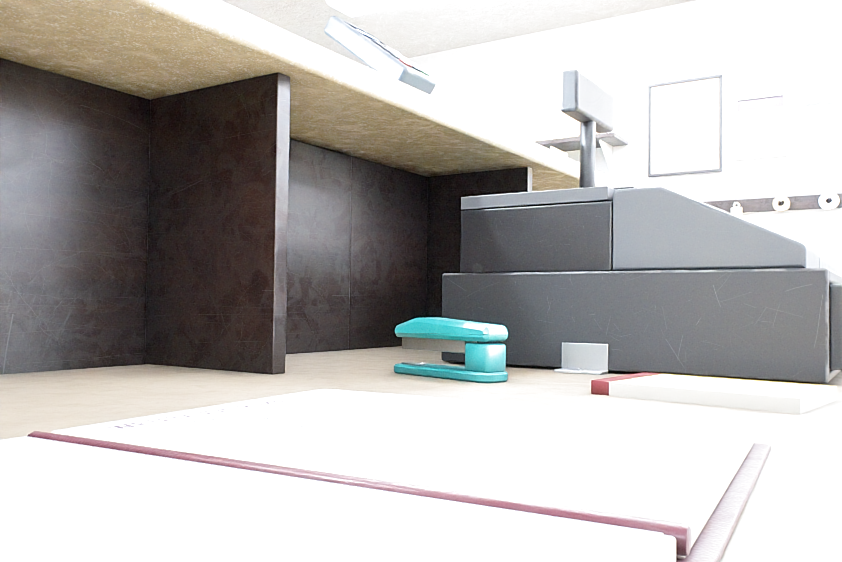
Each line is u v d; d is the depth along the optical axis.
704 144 3.833
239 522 0.189
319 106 0.850
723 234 0.720
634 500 0.214
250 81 0.744
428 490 0.222
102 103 0.778
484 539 0.178
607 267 0.781
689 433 0.329
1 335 0.690
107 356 0.781
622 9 4.012
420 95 0.881
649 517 0.199
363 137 1.006
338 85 0.767
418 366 0.722
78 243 0.754
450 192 1.280
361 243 1.147
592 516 0.198
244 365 0.736
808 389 0.541
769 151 3.667
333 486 0.228
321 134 0.991
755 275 0.696
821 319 0.666
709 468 0.258
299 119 0.911
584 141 1.109
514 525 0.190
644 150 4.004
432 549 0.170
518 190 1.211
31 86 0.714
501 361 0.672
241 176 0.746
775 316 0.686
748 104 3.726
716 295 0.714
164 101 0.813
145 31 0.620
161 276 0.807
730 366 0.706
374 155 1.127
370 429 0.329
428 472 0.246
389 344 1.207
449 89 4.672
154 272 0.814
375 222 1.177
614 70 4.106
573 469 0.253
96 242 0.771
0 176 0.690
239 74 0.734
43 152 0.724
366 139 1.018
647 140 3.997
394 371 0.746
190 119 0.790
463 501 0.215
